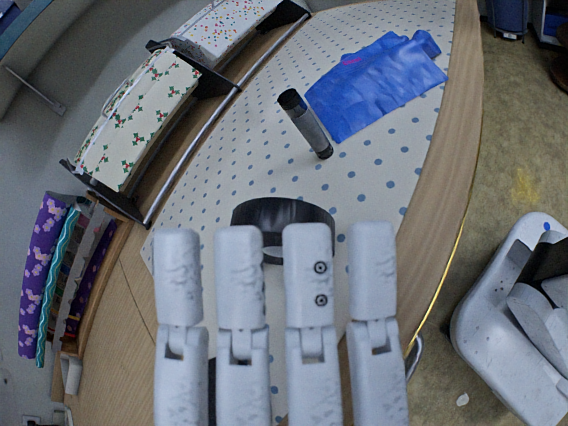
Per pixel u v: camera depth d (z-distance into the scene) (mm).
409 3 326
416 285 158
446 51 226
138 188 587
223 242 63
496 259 479
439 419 559
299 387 52
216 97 555
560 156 610
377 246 64
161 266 62
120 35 420
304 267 63
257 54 567
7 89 211
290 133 311
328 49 374
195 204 362
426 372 702
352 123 251
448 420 534
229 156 369
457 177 171
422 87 219
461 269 808
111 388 303
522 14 682
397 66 231
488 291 559
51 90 344
